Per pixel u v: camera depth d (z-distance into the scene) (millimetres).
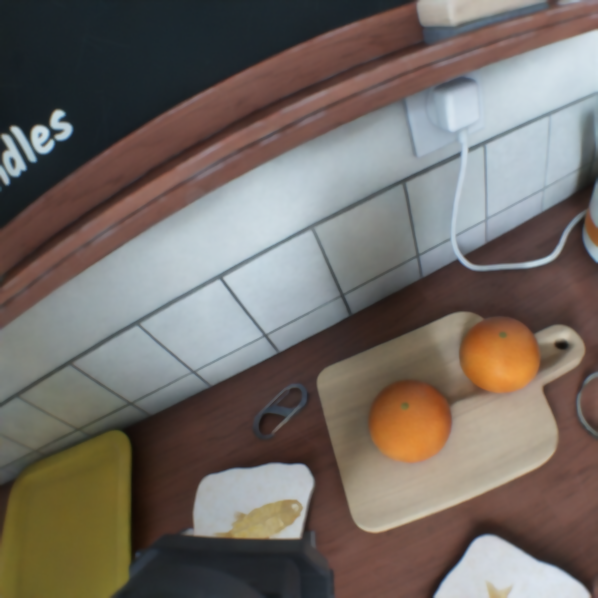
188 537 178
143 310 318
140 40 173
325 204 308
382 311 396
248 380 401
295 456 318
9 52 147
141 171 218
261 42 197
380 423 266
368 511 247
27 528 351
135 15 163
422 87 178
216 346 370
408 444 250
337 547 249
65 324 298
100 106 190
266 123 168
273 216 299
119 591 96
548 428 234
